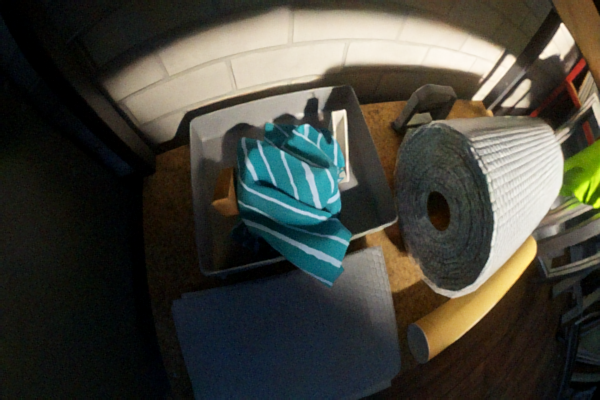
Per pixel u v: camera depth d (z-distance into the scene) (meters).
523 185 0.186
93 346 0.240
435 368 0.501
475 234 0.219
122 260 0.434
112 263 0.389
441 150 0.261
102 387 0.211
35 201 0.168
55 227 0.219
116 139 0.286
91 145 0.360
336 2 0.286
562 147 0.672
